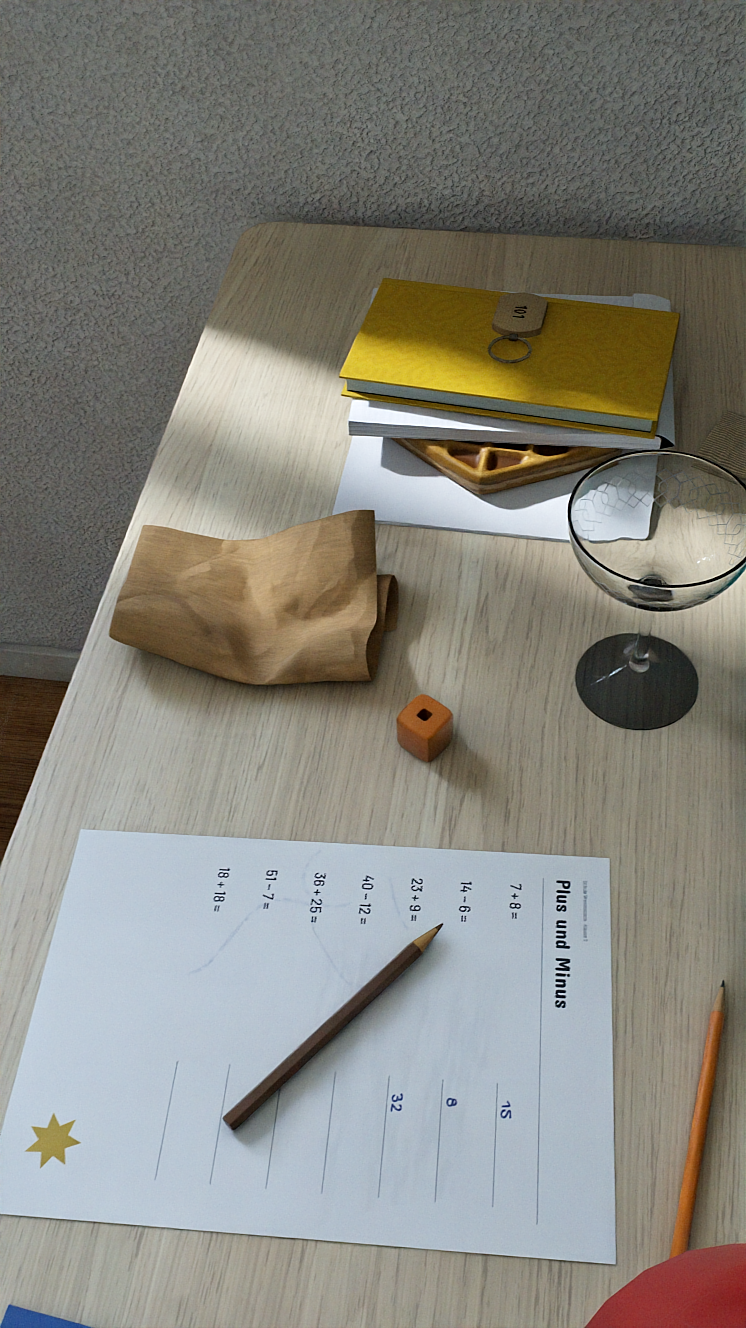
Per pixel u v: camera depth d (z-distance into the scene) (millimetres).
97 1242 630
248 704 821
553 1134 651
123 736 810
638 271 1070
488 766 785
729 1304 276
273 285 1080
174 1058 684
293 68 1047
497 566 882
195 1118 664
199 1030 692
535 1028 685
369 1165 646
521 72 1021
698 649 832
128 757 801
